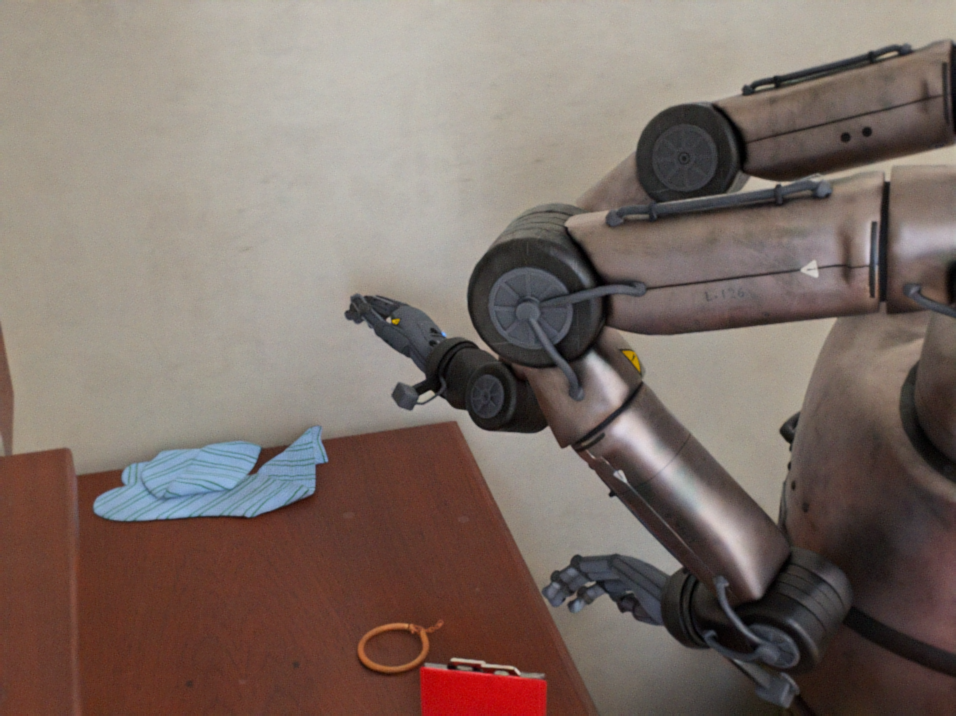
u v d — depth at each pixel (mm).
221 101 1505
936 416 969
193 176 1535
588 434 997
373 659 1347
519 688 1203
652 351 1801
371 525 1533
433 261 1659
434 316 1694
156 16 1446
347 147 1566
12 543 572
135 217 1540
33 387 1602
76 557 570
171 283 1587
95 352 1602
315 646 1363
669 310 938
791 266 903
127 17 1439
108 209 1528
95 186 1512
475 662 1214
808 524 1119
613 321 953
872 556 1056
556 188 1657
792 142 1227
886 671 1082
